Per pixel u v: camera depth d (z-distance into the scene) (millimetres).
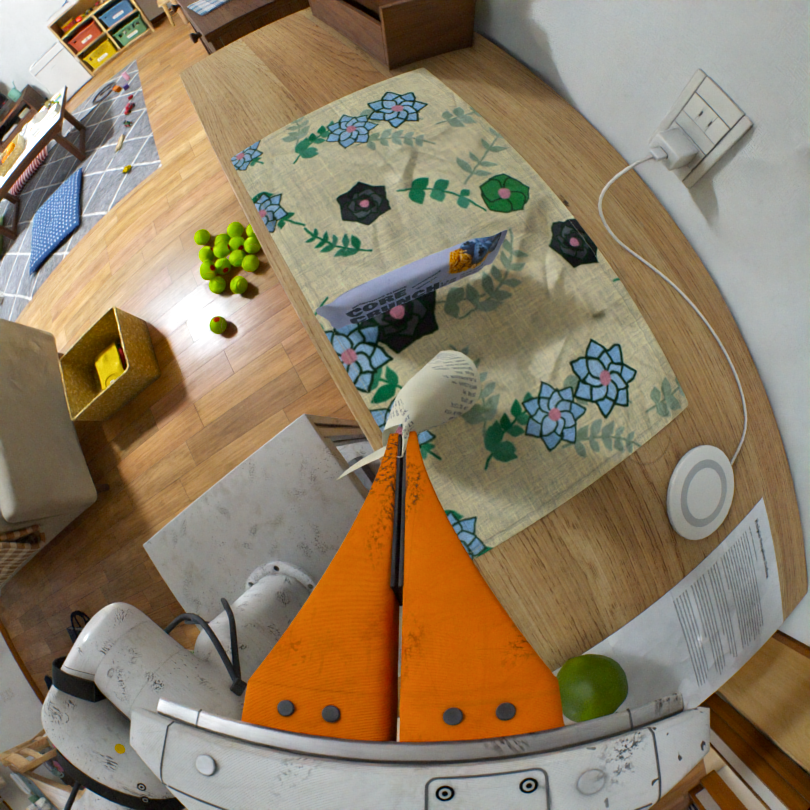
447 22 295
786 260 204
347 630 83
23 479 783
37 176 1505
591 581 296
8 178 1042
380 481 126
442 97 342
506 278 321
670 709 51
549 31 270
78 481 1047
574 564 299
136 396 1275
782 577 271
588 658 261
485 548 305
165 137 1390
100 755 133
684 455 295
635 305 311
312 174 342
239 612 341
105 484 1240
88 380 1252
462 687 66
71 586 1245
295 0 399
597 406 307
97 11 1076
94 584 1236
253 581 473
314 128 348
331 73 357
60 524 1063
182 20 1558
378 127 342
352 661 75
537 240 322
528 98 337
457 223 327
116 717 178
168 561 494
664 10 136
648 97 239
